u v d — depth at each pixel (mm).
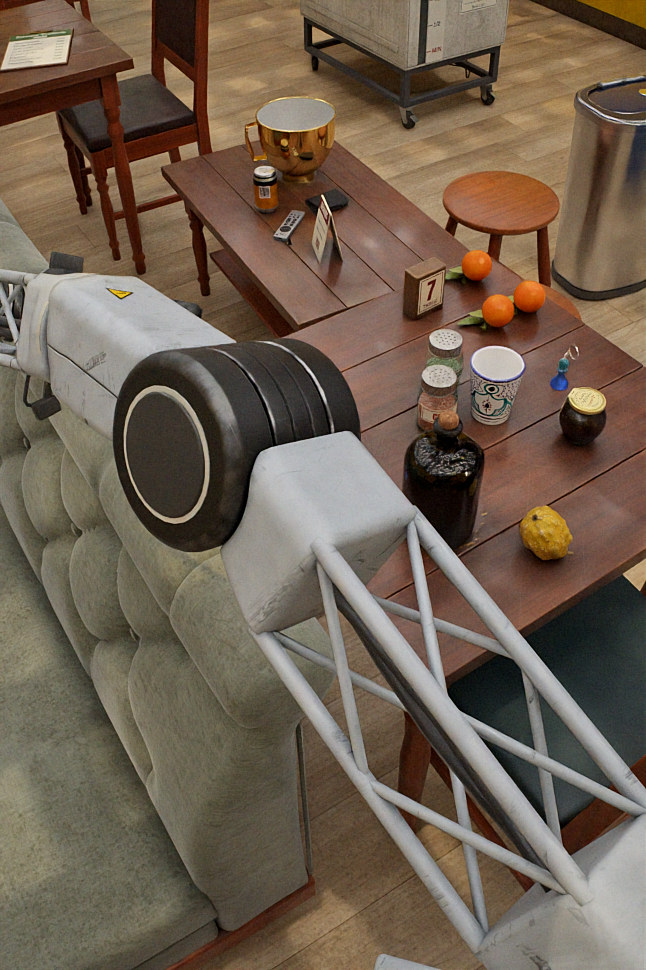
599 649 1455
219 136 3758
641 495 1296
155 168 3580
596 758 438
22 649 1547
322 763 1821
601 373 1485
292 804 1195
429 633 437
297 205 2466
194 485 477
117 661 1290
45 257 3153
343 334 1575
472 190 2482
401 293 1655
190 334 550
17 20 2771
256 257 2292
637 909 371
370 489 484
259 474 460
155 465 496
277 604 467
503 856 398
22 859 1277
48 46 2570
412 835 440
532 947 389
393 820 442
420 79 4112
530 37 4462
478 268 1624
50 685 1490
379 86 3772
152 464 498
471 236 3157
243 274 2768
